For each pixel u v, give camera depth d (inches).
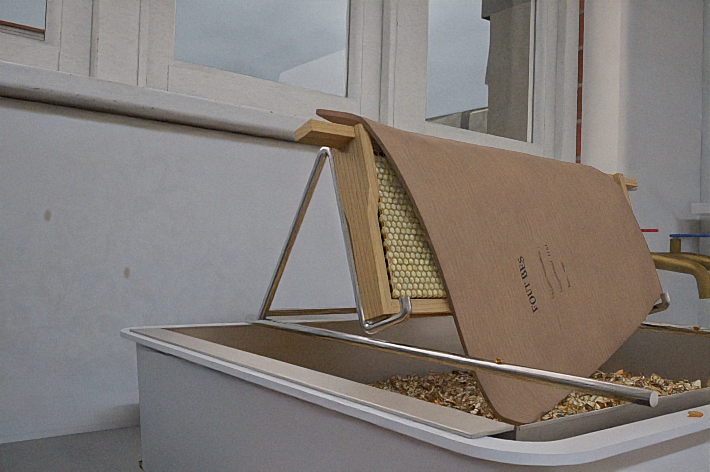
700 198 57.04
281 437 14.26
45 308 24.96
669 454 11.69
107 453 23.08
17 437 24.36
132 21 31.31
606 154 51.18
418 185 18.99
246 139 30.31
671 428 10.74
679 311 54.82
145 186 27.33
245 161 30.16
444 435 9.84
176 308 28.14
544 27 52.19
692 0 56.26
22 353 24.47
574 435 11.26
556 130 52.74
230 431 16.12
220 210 29.40
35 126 24.77
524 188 21.87
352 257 19.12
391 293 18.22
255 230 30.47
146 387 20.44
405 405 11.40
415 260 18.96
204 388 17.20
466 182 20.18
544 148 51.99
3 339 24.08
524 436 10.42
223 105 28.31
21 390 24.45
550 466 9.60
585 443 9.67
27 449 23.22
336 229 33.28
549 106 52.39
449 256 19.20
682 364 28.40
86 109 26.69
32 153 24.71
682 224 55.13
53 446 23.67
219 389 16.52
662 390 26.29
